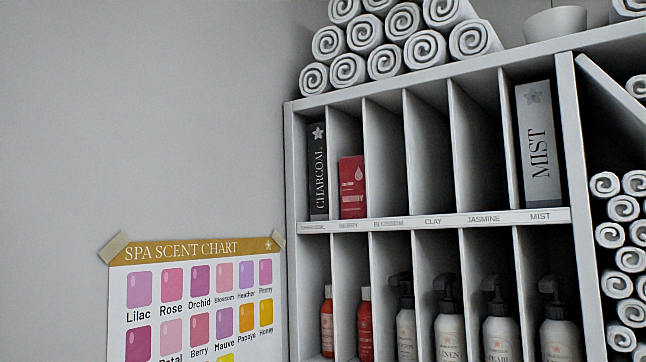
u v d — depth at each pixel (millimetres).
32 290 382
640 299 467
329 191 658
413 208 589
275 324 647
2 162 372
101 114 451
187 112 548
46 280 392
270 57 703
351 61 663
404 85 602
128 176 470
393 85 611
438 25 591
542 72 566
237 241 595
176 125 531
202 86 573
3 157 373
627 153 685
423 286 592
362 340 643
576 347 495
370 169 634
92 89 446
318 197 691
